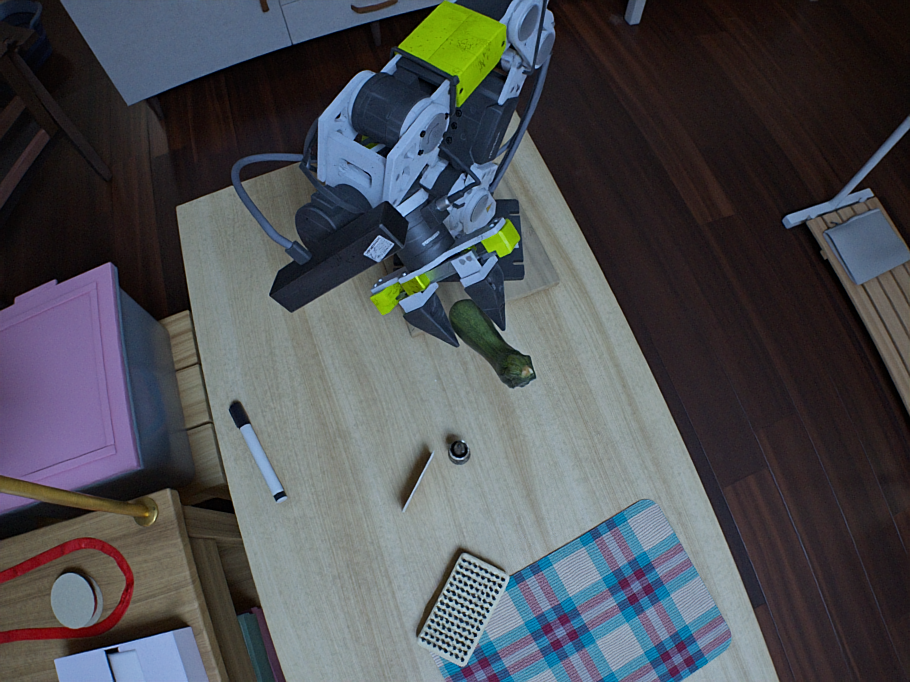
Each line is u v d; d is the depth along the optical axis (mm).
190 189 1730
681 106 1806
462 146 608
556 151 1740
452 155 485
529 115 629
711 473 1385
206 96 1876
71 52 2040
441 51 448
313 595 650
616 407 723
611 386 732
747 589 1277
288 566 662
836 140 1763
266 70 1907
